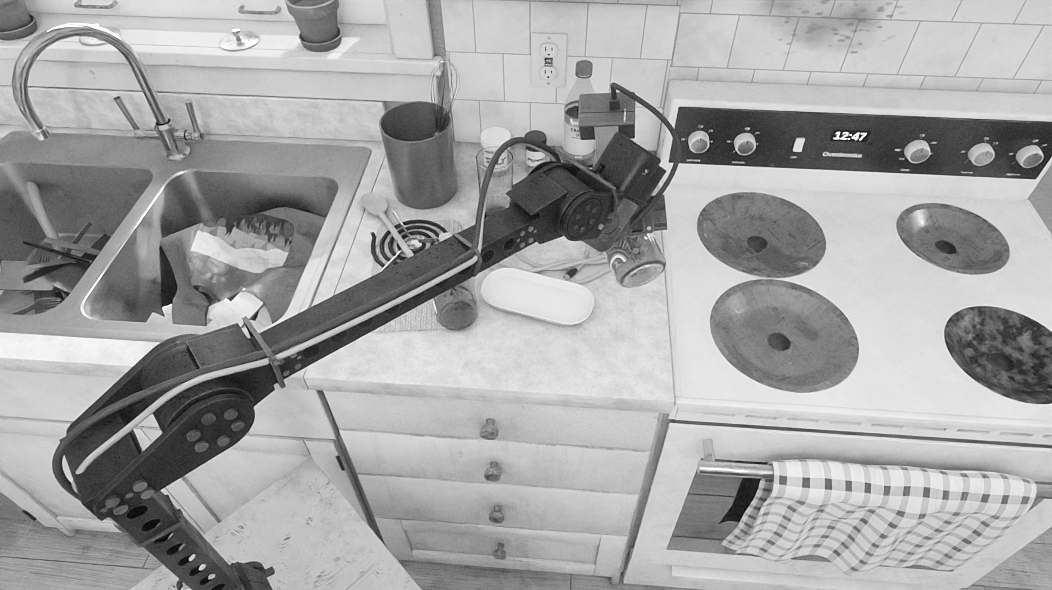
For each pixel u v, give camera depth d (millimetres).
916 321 1169
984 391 1071
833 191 1409
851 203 1382
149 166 1436
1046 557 1774
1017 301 1200
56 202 1523
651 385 1056
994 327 1182
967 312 1183
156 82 1432
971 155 1299
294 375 1071
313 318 585
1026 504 1065
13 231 1495
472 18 1283
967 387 1077
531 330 1132
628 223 767
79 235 1481
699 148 1326
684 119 1307
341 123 1469
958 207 1370
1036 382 1111
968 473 1072
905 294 1212
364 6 1410
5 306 1436
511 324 1141
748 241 1402
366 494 1400
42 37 1156
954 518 1101
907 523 1095
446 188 1329
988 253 1303
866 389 1075
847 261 1269
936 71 1289
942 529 1136
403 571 975
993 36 1231
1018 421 1030
